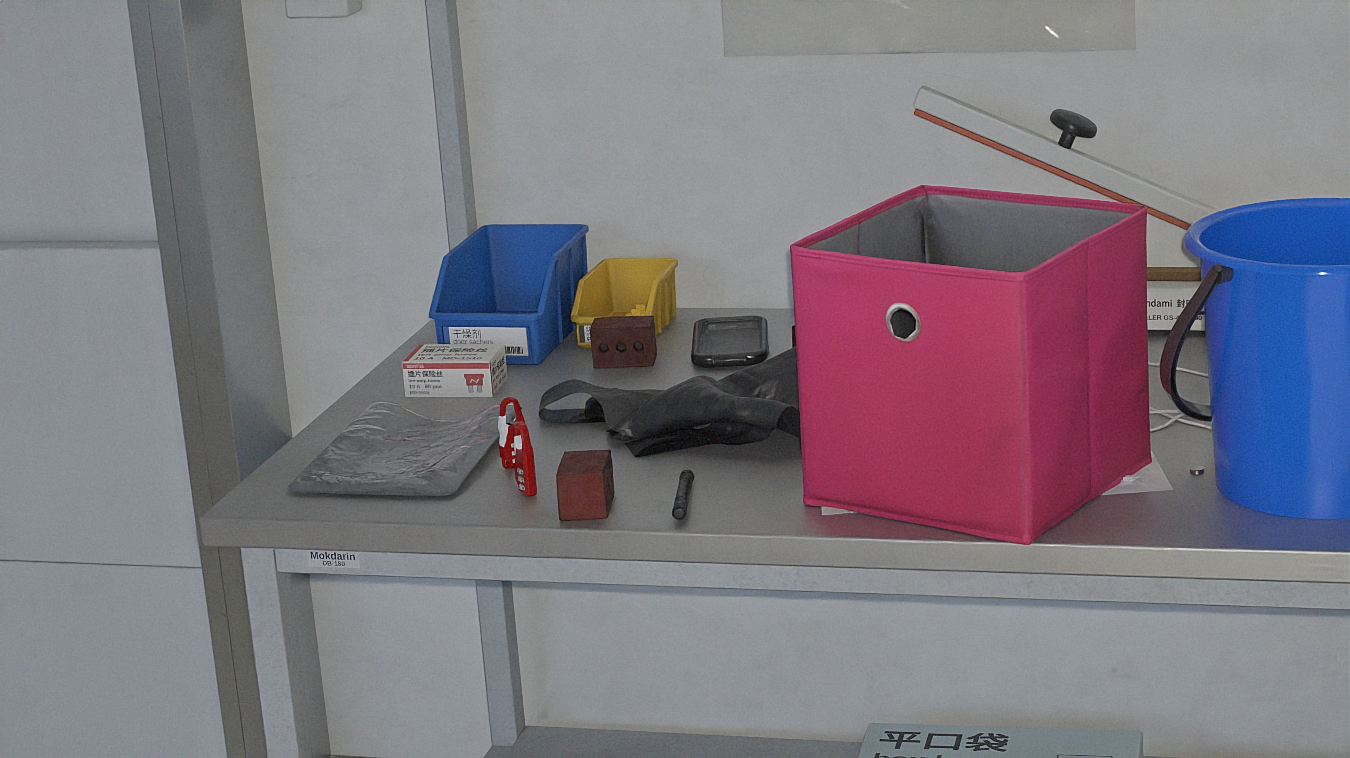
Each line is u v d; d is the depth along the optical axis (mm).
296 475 2946
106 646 3722
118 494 3639
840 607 3595
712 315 3436
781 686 3655
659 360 3265
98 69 3494
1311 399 2563
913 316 2872
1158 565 2576
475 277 3440
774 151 3417
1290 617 3435
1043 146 3206
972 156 3352
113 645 3719
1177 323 2607
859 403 2660
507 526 2749
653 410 2946
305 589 3778
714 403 2907
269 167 3608
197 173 3432
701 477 2849
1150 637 3493
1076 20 3265
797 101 3388
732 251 3475
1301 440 2582
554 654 3731
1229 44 3226
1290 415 2578
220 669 3661
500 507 2803
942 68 3327
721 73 3403
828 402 2682
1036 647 3539
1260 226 2740
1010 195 2803
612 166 3480
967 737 3435
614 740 3640
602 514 2746
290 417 3721
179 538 3635
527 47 3459
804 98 3385
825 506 2733
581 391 3046
